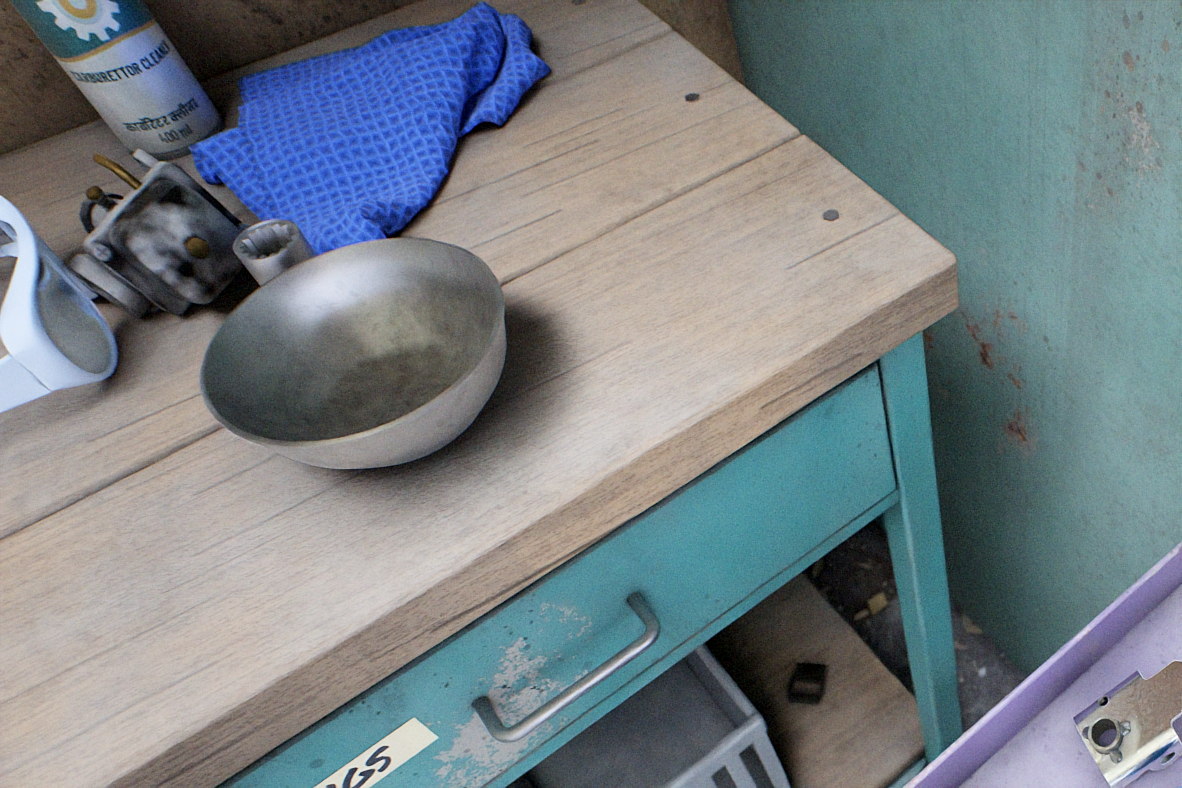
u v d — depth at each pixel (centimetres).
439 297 53.7
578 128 66.5
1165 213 63.4
